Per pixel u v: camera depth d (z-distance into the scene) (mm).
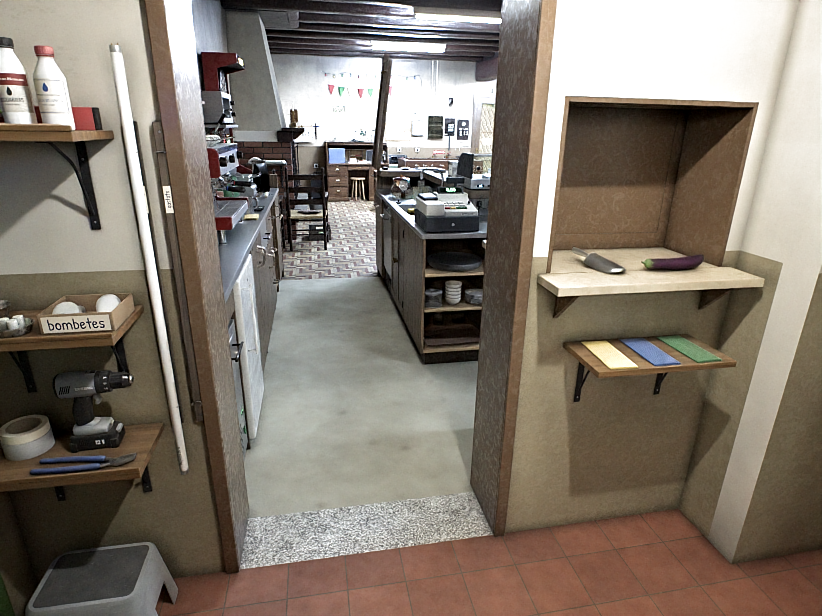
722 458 1845
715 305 1779
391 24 6828
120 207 1311
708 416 1903
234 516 1722
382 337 3744
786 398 1597
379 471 2291
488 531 1960
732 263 1733
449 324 3689
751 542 1806
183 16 1347
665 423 1921
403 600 1668
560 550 1877
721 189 1695
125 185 1295
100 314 1203
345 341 3663
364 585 1720
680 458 1999
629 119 1801
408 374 3192
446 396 2939
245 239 2676
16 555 1536
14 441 1327
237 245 2542
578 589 1718
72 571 1489
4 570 1475
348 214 8881
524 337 1659
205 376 1494
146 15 1172
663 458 1981
